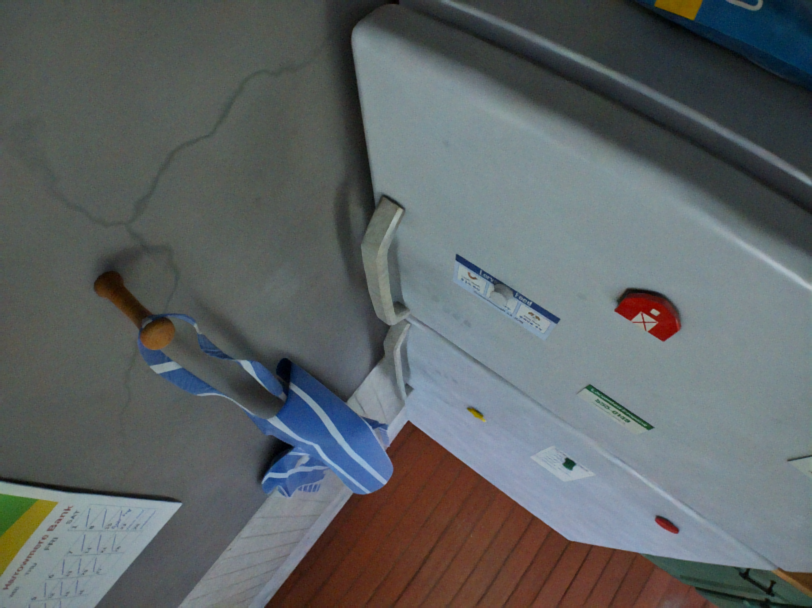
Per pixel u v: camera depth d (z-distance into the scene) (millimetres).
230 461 685
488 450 1218
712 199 260
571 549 1662
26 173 228
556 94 294
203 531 749
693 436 463
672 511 679
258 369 470
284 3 310
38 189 239
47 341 299
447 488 1774
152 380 425
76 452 383
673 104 288
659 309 335
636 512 803
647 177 271
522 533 1689
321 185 483
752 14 261
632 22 324
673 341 368
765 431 373
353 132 476
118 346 364
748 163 282
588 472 797
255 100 343
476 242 447
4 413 294
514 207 368
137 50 244
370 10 388
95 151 258
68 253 279
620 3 334
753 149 273
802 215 254
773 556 560
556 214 343
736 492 493
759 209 255
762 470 422
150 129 282
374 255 507
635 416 512
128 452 452
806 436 340
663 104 291
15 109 204
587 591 1597
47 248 264
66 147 241
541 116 290
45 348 301
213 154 339
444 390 1009
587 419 614
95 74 231
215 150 339
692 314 329
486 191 376
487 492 1754
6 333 267
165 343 298
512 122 302
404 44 319
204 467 621
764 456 402
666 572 1615
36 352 295
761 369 321
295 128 399
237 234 415
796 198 276
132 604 659
